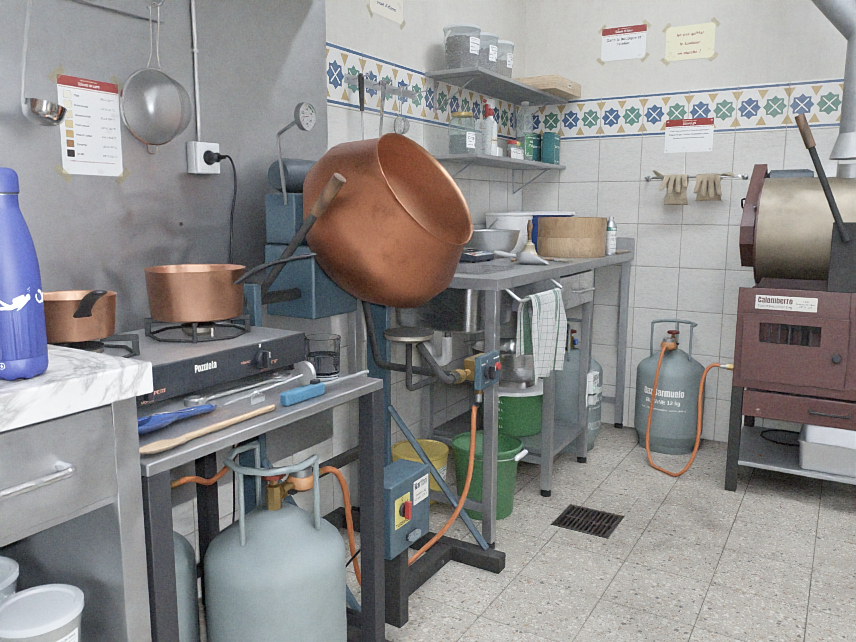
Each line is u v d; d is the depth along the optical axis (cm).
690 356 310.5
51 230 152.1
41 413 84.5
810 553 224.1
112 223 164.5
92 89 157.4
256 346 149.7
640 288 340.8
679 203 318.9
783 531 239.4
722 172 314.9
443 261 174.2
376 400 152.2
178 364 132.4
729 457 271.6
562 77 317.3
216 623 141.3
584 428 298.7
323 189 161.8
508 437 260.6
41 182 149.4
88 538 103.9
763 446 287.3
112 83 161.6
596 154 343.3
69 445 91.1
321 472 160.7
